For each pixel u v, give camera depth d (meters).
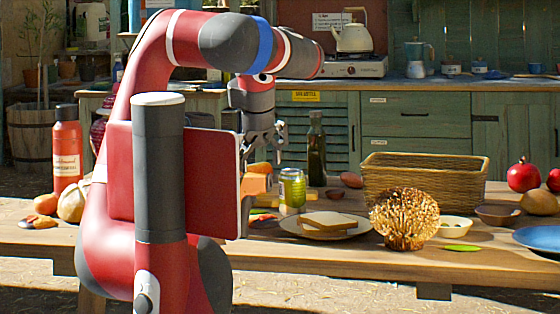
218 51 1.620
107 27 9.090
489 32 4.640
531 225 2.175
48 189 6.100
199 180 1.399
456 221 2.151
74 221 2.268
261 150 4.414
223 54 1.618
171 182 1.392
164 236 1.389
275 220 2.221
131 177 1.479
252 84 2.061
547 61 4.574
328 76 4.397
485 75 4.290
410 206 1.974
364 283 4.088
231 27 1.619
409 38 4.742
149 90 1.657
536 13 4.581
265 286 4.075
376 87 4.254
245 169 2.154
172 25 1.669
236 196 1.368
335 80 4.364
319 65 1.951
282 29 1.780
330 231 2.089
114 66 5.022
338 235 2.094
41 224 2.248
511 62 4.617
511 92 4.116
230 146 1.368
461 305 3.791
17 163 6.684
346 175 2.587
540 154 4.097
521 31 4.601
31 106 6.995
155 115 1.384
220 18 1.641
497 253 1.964
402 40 4.751
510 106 4.124
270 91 2.081
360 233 2.060
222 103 4.599
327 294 3.958
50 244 2.113
